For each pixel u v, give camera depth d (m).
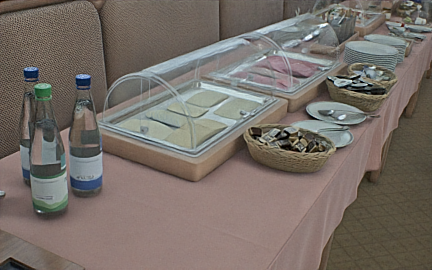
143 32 2.548
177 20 2.809
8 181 1.309
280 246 1.138
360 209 2.751
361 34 3.105
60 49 2.075
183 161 1.364
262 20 3.827
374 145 2.048
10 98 1.886
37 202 1.150
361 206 2.780
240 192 1.341
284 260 1.161
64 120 2.173
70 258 1.051
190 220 1.207
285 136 1.513
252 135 1.506
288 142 1.481
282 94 1.887
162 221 1.196
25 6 1.945
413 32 3.278
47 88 1.067
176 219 1.207
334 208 1.589
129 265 1.044
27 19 1.926
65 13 2.090
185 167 1.367
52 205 1.151
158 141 1.435
